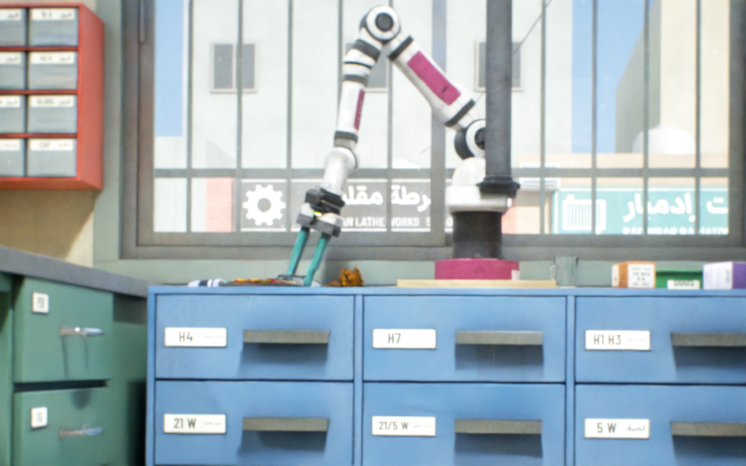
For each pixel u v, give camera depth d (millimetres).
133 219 3149
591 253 3078
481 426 2642
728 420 2644
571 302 2668
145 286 2885
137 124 3153
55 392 2314
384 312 2692
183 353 2717
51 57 2961
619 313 2661
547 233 3123
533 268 3052
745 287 2683
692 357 2650
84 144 2978
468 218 2836
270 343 2706
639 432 2654
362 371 2703
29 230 3134
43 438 2255
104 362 2600
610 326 2662
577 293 2667
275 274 3091
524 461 2669
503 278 2810
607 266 3041
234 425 2708
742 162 3096
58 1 3137
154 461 2729
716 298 2649
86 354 2487
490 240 2838
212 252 3135
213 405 2711
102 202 3120
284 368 2703
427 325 2686
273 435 2703
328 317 2699
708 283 2745
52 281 2295
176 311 2719
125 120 3153
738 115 3098
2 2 3146
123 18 3144
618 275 2740
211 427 2710
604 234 3114
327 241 2792
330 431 2695
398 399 2687
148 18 3162
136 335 2900
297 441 2699
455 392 2680
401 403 2687
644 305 2658
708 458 2646
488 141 2765
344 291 2697
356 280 3023
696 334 2617
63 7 2972
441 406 2681
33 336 2203
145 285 2885
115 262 3116
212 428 2710
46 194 3133
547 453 2666
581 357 2665
